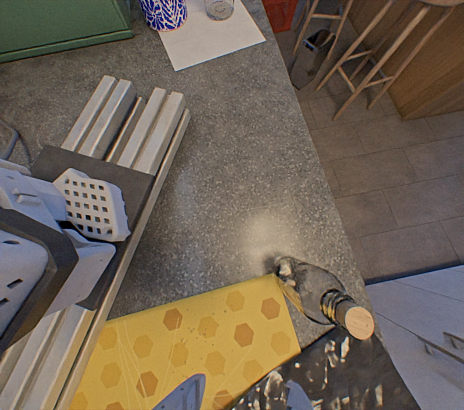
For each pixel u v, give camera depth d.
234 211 0.196
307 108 1.296
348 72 1.372
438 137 1.209
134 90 0.206
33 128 0.232
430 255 1.017
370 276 0.996
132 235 0.176
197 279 0.179
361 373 0.151
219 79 0.245
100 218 0.133
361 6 1.389
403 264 1.008
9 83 0.252
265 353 0.161
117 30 0.256
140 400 0.155
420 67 1.094
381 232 1.058
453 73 0.956
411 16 1.089
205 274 0.180
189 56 0.256
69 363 0.138
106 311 0.167
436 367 0.405
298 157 0.211
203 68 0.251
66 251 0.078
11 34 0.234
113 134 0.195
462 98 1.087
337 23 1.511
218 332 0.166
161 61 0.256
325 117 1.273
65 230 0.121
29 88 0.249
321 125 1.257
